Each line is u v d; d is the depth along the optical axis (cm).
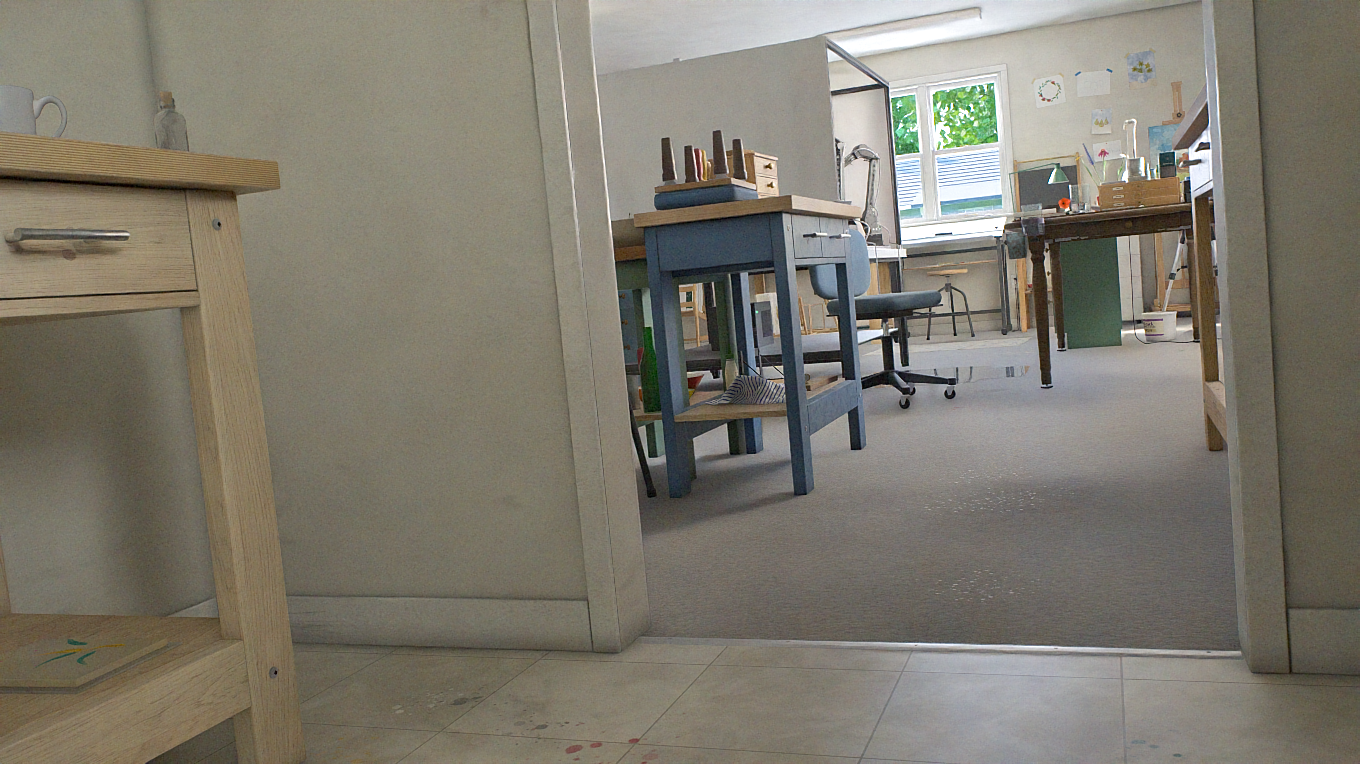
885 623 190.1
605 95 568.5
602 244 191.3
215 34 204.7
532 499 191.6
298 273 203.8
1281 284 148.1
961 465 331.8
